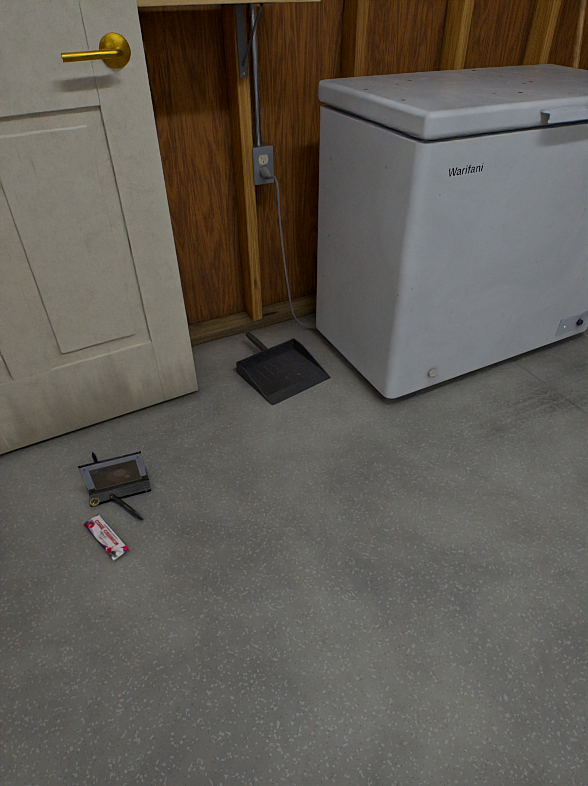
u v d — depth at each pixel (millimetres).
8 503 1348
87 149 1143
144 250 1337
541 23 1819
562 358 1848
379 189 1316
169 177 1607
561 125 1284
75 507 1339
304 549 1243
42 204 1162
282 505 1345
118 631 1087
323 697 987
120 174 1203
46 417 1474
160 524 1299
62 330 1355
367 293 1522
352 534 1276
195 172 1635
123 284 1366
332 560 1220
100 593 1154
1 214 1138
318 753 914
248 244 1771
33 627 1092
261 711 968
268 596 1150
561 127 1275
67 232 1223
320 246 1701
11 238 1176
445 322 1509
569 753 909
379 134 1248
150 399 1618
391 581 1177
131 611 1122
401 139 1182
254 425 1580
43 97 1045
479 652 1052
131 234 1297
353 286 1584
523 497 1362
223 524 1299
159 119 1498
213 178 1672
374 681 1010
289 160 1754
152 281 1397
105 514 1322
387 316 1461
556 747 917
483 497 1363
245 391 1706
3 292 1225
